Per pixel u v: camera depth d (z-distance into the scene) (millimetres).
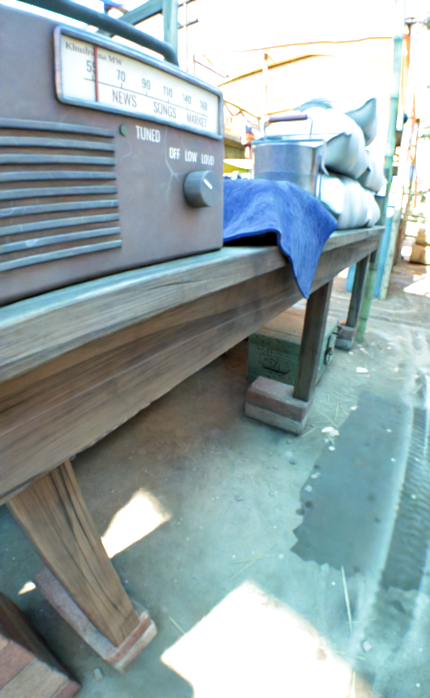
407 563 628
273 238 408
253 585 623
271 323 1402
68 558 266
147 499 842
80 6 135
